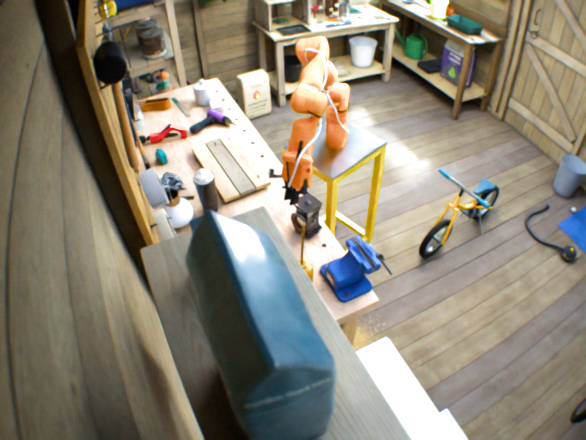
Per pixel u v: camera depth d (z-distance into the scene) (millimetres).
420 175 3174
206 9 3428
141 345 628
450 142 3473
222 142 1964
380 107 3862
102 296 491
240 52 3900
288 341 289
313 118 1188
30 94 402
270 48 4011
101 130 689
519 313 2283
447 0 3364
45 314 268
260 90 3583
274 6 3692
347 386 519
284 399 304
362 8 3908
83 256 465
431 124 3665
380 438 466
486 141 3491
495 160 3303
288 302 327
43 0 509
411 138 3511
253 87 3526
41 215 342
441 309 2350
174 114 2233
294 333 299
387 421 481
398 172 3201
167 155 1973
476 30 3201
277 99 3860
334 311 1366
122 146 908
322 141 1995
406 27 4395
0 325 187
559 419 1770
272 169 1864
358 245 1403
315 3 3843
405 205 2952
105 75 668
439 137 3524
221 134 2073
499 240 2695
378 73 4087
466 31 3198
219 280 322
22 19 404
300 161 1214
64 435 205
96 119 707
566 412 1790
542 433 1734
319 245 1564
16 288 230
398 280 2510
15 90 341
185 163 1923
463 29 3216
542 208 2863
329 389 329
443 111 3826
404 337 2239
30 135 370
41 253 309
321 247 1557
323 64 1281
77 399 258
